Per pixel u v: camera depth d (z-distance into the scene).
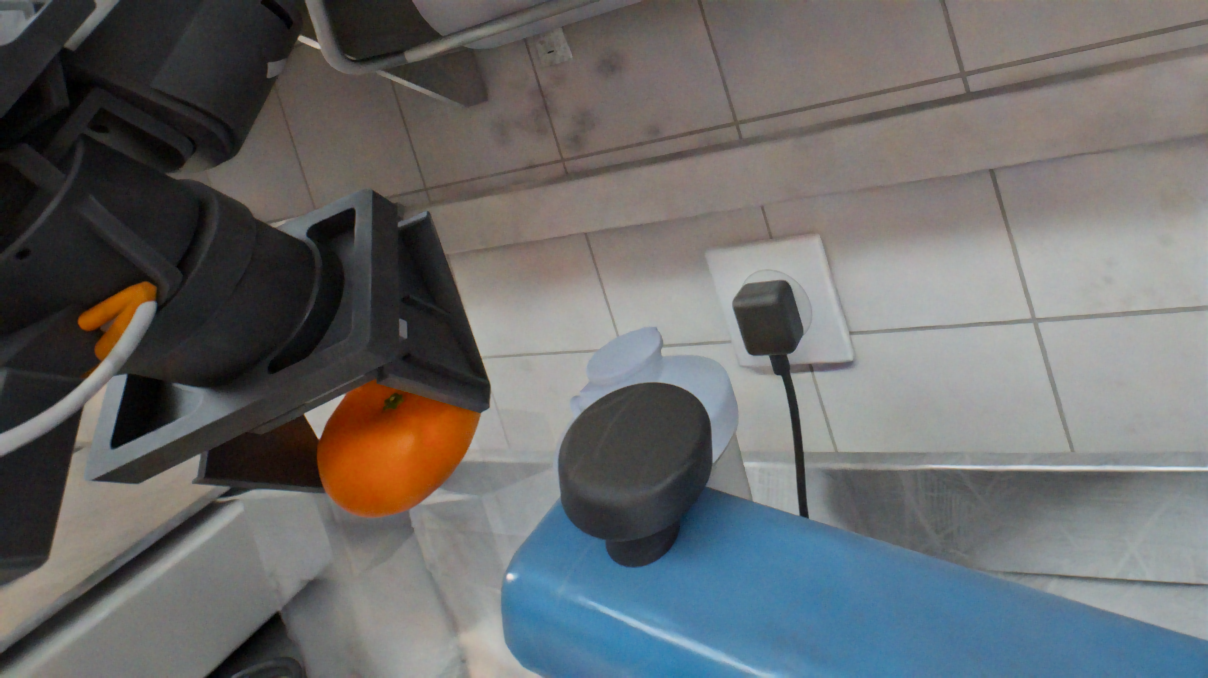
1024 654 0.180
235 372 0.226
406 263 0.294
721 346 0.436
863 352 0.399
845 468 0.399
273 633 0.484
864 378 0.401
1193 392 0.335
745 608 0.194
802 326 0.392
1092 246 0.344
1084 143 0.317
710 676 0.181
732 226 0.420
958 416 0.383
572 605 0.200
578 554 0.213
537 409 0.506
